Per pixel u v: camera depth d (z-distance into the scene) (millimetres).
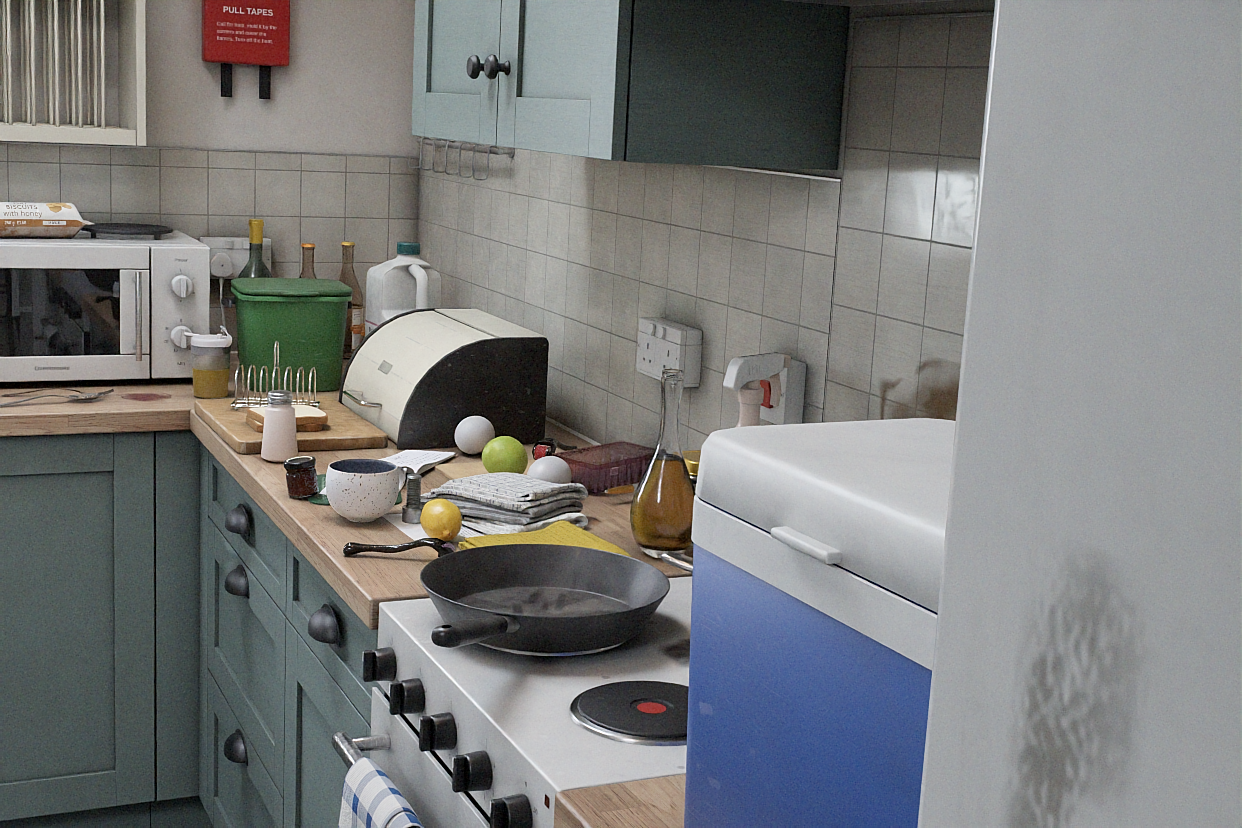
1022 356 753
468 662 1688
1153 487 679
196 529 2976
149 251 3069
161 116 3382
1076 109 714
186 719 3039
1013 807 770
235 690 2725
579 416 2847
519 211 3076
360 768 1719
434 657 1698
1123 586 697
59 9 3259
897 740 1008
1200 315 651
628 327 2651
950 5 1853
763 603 1142
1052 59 727
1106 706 709
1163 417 672
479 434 2622
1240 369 633
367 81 3550
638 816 1337
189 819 3149
